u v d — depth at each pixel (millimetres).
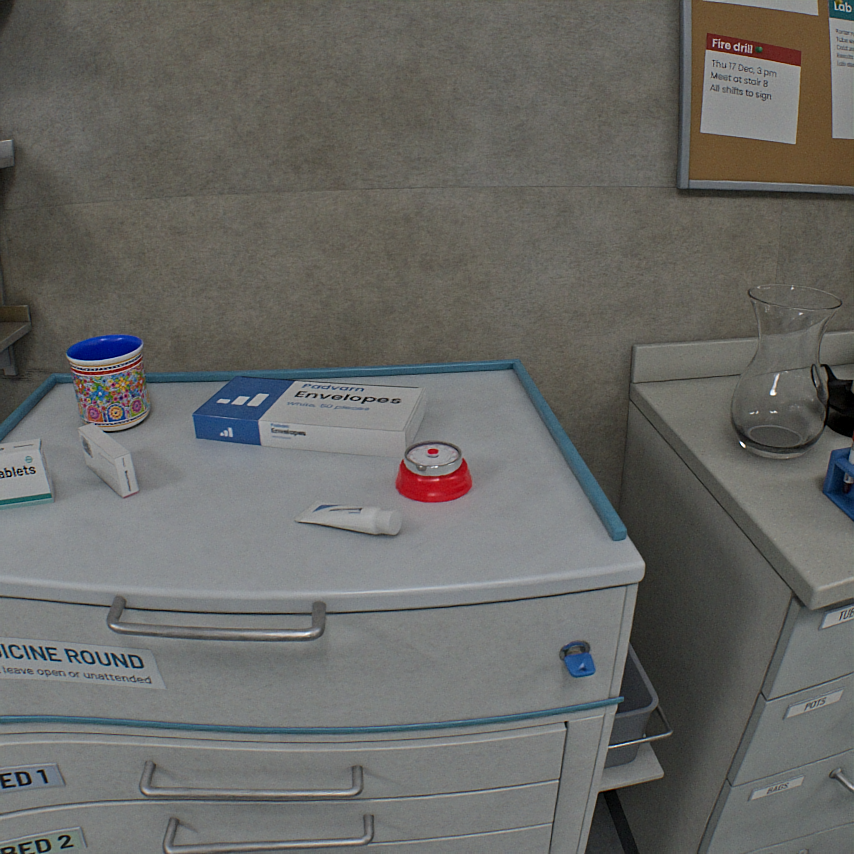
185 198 911
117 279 922
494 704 533
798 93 989
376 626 490
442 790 551
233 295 955
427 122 937
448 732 537
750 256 1059
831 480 702
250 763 507
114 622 414
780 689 612
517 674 526
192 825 521
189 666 475
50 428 695
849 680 635
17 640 445
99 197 889
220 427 698
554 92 952
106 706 475
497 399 834
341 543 537
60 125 853
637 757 758
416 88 923
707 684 759
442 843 579
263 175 921
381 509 551
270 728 502
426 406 812
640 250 1028
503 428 756
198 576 475
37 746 469
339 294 978
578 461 656
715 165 999
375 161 940
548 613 513
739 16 948
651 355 1055
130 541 508
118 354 756
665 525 931
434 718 527
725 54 958
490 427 758
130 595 447
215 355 972
